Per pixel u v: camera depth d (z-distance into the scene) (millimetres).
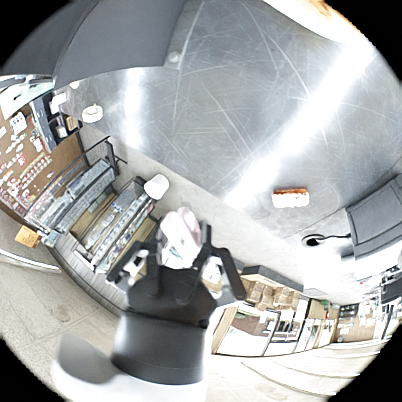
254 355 2064
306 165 163
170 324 61
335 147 116
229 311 2736
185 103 182
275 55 77
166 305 89
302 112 116
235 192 279
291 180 196
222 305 93
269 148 179
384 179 68
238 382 768
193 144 238
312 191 185
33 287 646
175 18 62
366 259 77
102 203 3179
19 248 844
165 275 112
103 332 1116
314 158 148
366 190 109
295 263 2143
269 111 140
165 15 50
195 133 219
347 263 196
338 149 114
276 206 234
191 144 240
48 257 1726
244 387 597
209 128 201
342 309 3030
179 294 91
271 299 3139
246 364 1463
